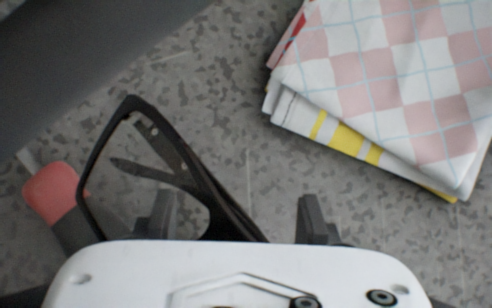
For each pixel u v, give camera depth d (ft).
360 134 1.168
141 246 0.613
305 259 0.603
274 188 1.164
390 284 0.575
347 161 1.191
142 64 1.141
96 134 1.119
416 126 1.174
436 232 1.209
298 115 1.149
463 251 1.216
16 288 1.078
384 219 1.194
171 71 1.149
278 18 1.189
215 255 0.601
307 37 1.153
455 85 1.190
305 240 0.774
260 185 1.160
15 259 1.081
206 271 0.572
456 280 1.209
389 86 1.171
